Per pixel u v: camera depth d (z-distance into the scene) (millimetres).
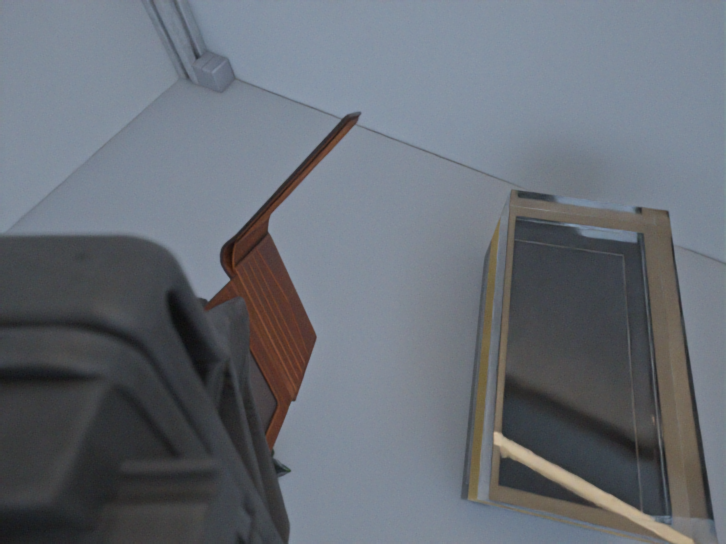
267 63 598
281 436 410
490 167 543
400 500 381
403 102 529
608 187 479
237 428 103
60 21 493
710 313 455
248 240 181
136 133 611
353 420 415
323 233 519
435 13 418
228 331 98
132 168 579
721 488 378
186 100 641
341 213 533
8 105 483
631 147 428
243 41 587
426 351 445
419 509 377
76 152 572
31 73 489
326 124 608
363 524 373
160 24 585
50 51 497
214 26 592
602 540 363
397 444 403
